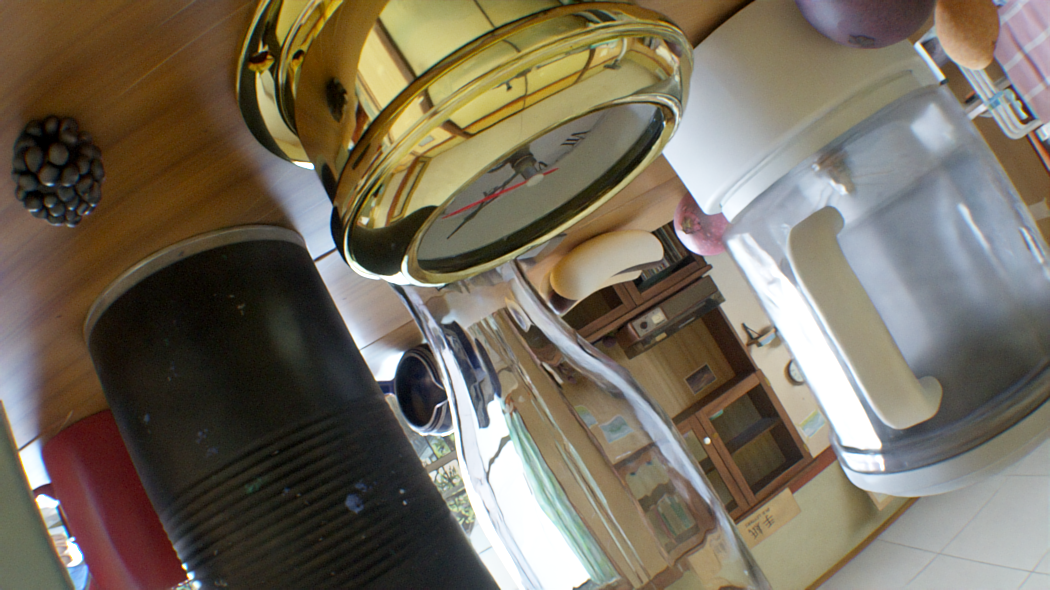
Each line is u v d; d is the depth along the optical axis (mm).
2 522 145
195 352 164
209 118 133
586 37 102
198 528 155
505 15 104
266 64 124
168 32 101
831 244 204
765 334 2747
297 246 211
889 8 170
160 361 162
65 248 136
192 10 100
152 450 160
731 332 2618
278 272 192
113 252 154
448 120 102
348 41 111
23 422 201
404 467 191
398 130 103
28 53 79
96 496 231
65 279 148
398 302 386
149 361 162
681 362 2803
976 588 1770
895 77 231
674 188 533
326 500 163
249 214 186
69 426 236
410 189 110
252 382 167
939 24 390
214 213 172
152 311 164
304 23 117
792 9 225
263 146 152
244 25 112
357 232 123
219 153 148
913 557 2299
